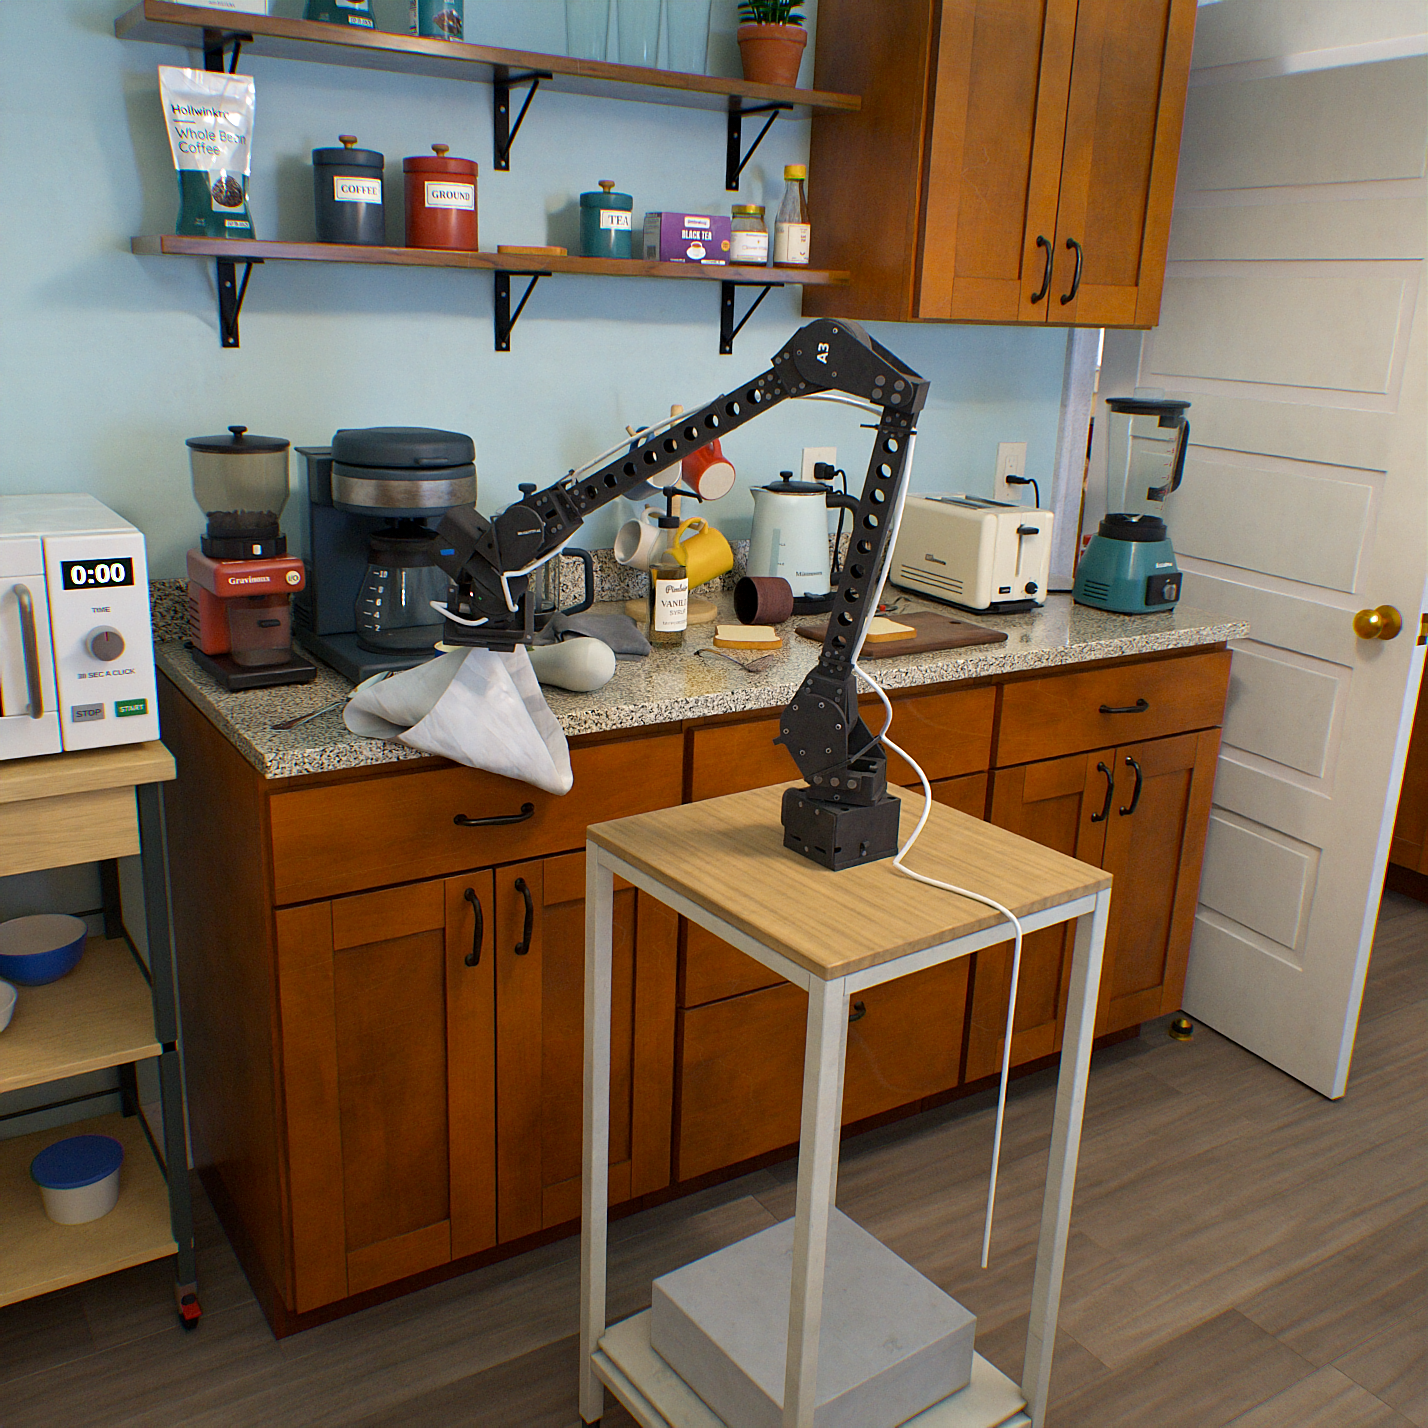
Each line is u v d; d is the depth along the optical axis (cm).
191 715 197.9
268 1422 187.1
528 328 235.6
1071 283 254.2
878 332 274.6
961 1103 268.3
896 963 137.7
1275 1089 277.5
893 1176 245.1
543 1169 208.2
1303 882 273.8
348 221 201.0
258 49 197.3
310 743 170.8
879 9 235.5
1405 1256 229.3
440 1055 193.4
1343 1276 223.9
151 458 209.1
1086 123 246.4
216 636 196.2
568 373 241.6
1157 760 259.8
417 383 227.8
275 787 172.2
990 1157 251.7
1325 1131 263.8
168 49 196.5
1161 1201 241.1
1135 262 262.5
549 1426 188.2
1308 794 270.0
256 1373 195.5
